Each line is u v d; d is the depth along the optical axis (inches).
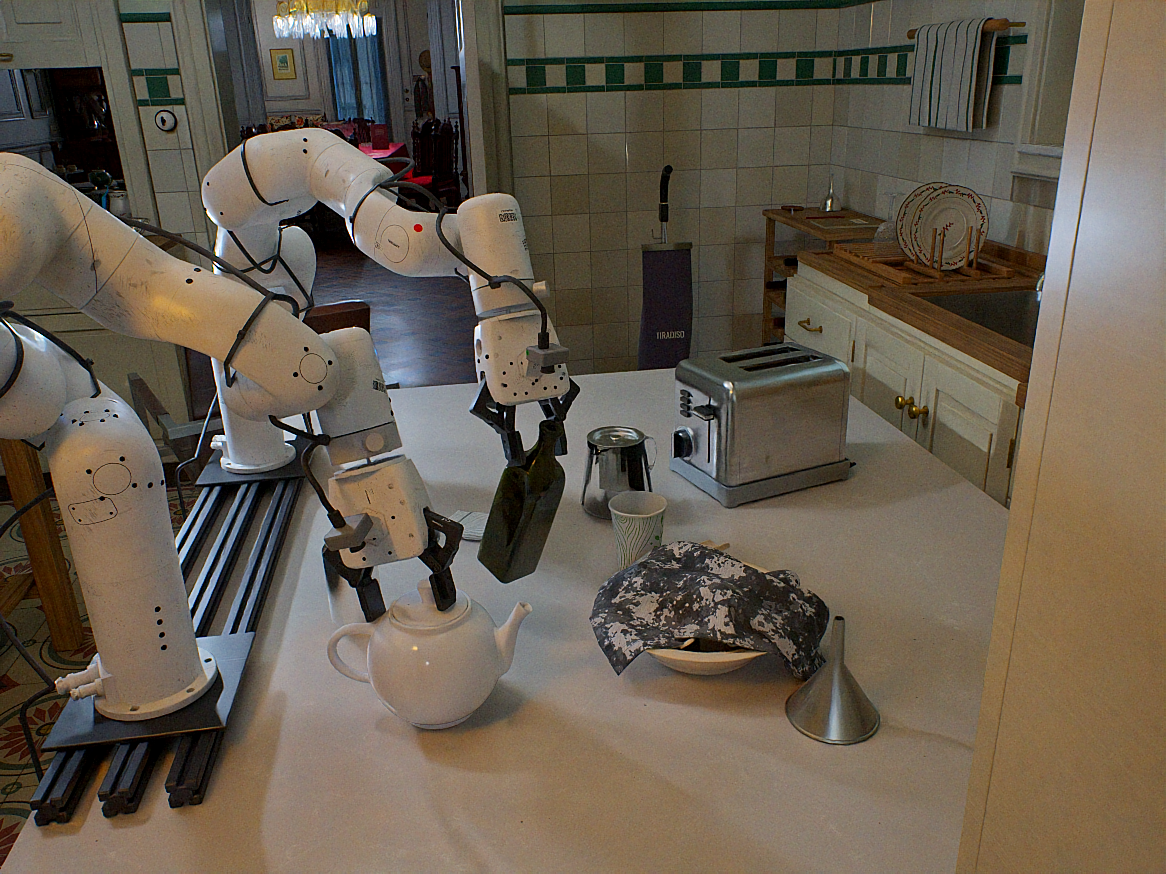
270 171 45.45
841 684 37.90
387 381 95.69
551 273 146.88
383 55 770.74
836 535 54.47
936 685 40.91
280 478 61.33
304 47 607.45
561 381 42.98
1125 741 15.27
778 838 32.95
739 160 145.00
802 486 60.24
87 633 100.90
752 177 146.25
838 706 37.74
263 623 47.19
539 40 134.59
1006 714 18.76
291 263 57.93
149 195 132.64
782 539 54.19
